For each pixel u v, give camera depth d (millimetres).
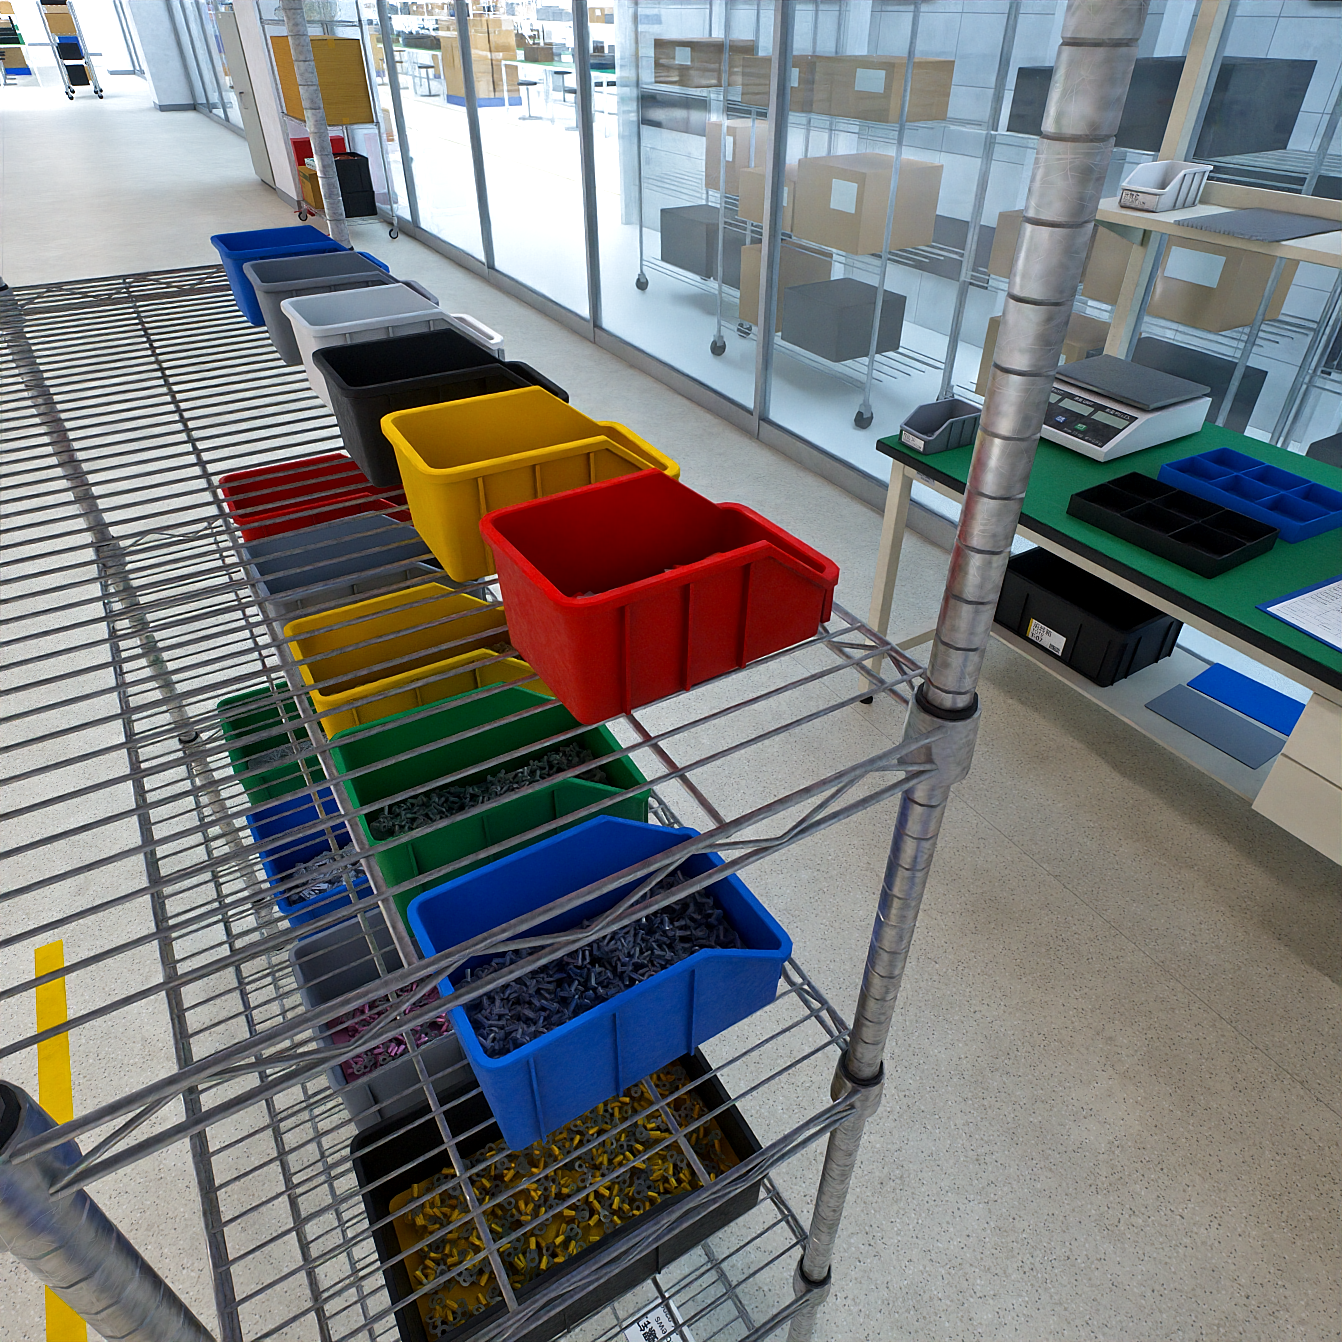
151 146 11697
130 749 925
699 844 374
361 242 7115
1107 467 1918
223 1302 534
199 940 1842
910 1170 1482
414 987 1077
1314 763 1442
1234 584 1535
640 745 422
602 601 384
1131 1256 1382
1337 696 1375
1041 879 1973
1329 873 1988
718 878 394
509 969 354
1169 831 2088
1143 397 1947
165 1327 364
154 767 409
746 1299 1335
